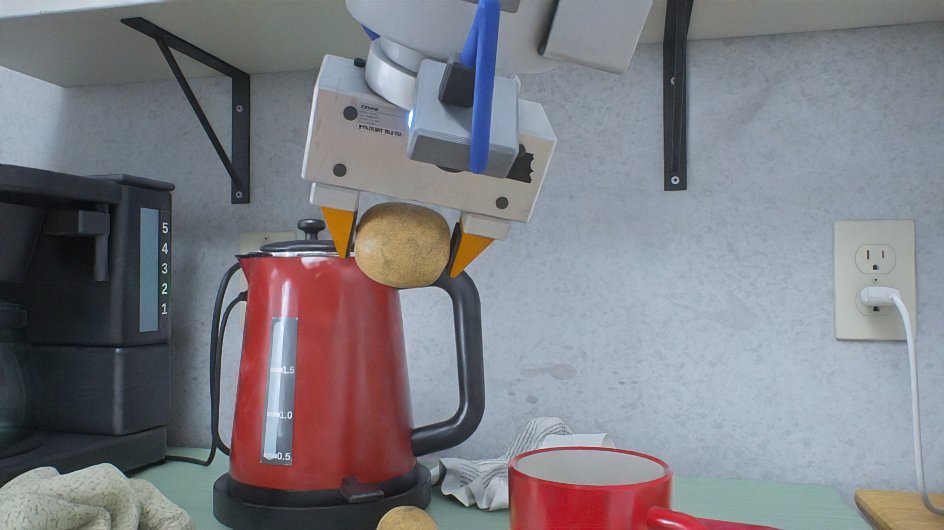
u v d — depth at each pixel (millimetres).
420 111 240
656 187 731
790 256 701
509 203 344
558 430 685
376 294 581
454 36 274
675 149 699
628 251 736
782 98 705
